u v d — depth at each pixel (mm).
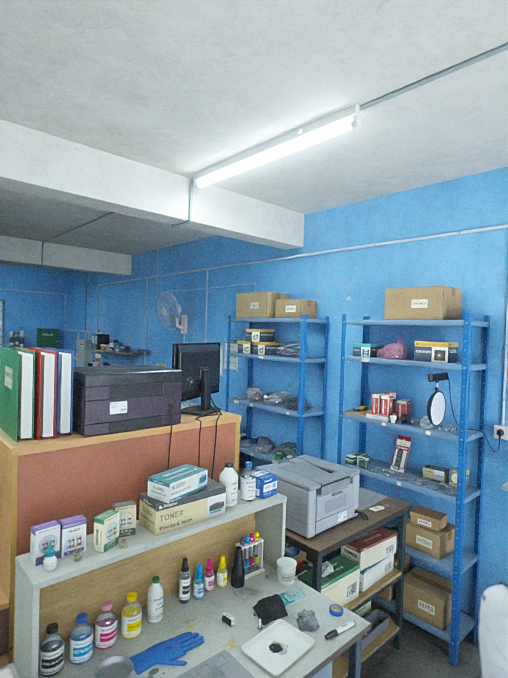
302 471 2319
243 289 4235
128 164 2572
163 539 1452
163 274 5354
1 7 1369
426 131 2111
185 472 1597
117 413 1667
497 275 2547
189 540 1741
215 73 1686
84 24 1435
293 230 3569
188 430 1897
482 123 2015
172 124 2118
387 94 1787
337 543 2025
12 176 2160
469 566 2492
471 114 1937
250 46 1520
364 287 3218
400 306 2681
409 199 2958
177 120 2076
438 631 2483
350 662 1558
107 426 1642
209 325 4642
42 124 2160
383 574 2439
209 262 4650
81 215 3916
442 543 2519
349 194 3098
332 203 3325
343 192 3059
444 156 2397
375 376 3145
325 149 2353
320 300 3525
